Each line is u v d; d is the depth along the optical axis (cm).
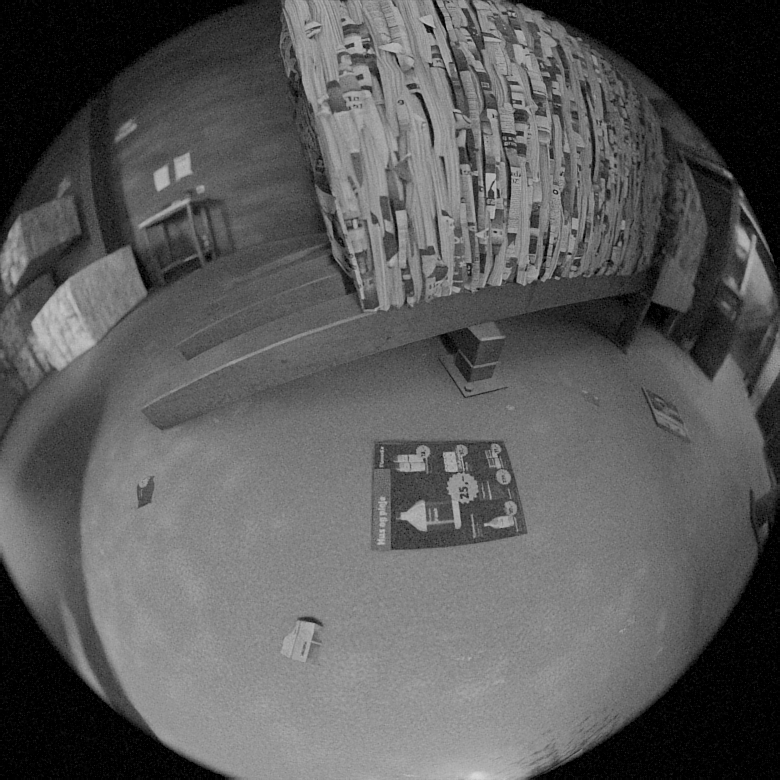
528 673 13.0
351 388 57.7
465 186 25.5
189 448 44.7
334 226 40.1
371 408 53.1
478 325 51.8
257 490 39.1
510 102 13.6
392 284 36.5
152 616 15.7
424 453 44.0
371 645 21.1
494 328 51.0
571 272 41.1
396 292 37.2
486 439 46.3
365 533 34.4
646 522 25.0
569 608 19.7
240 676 13.4
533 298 48.4
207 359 45.5
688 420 40.6
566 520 31.7
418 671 17.4
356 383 58.9
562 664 11.9
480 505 36.3
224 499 37.1
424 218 28.6
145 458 41.2
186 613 19.3
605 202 26.6
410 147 20.6
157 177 117.5
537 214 29.5
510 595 24.6
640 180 17.7
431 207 27.8
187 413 46.5
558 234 33.3
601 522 29.3
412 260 33.8
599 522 29.5
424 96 14.0
